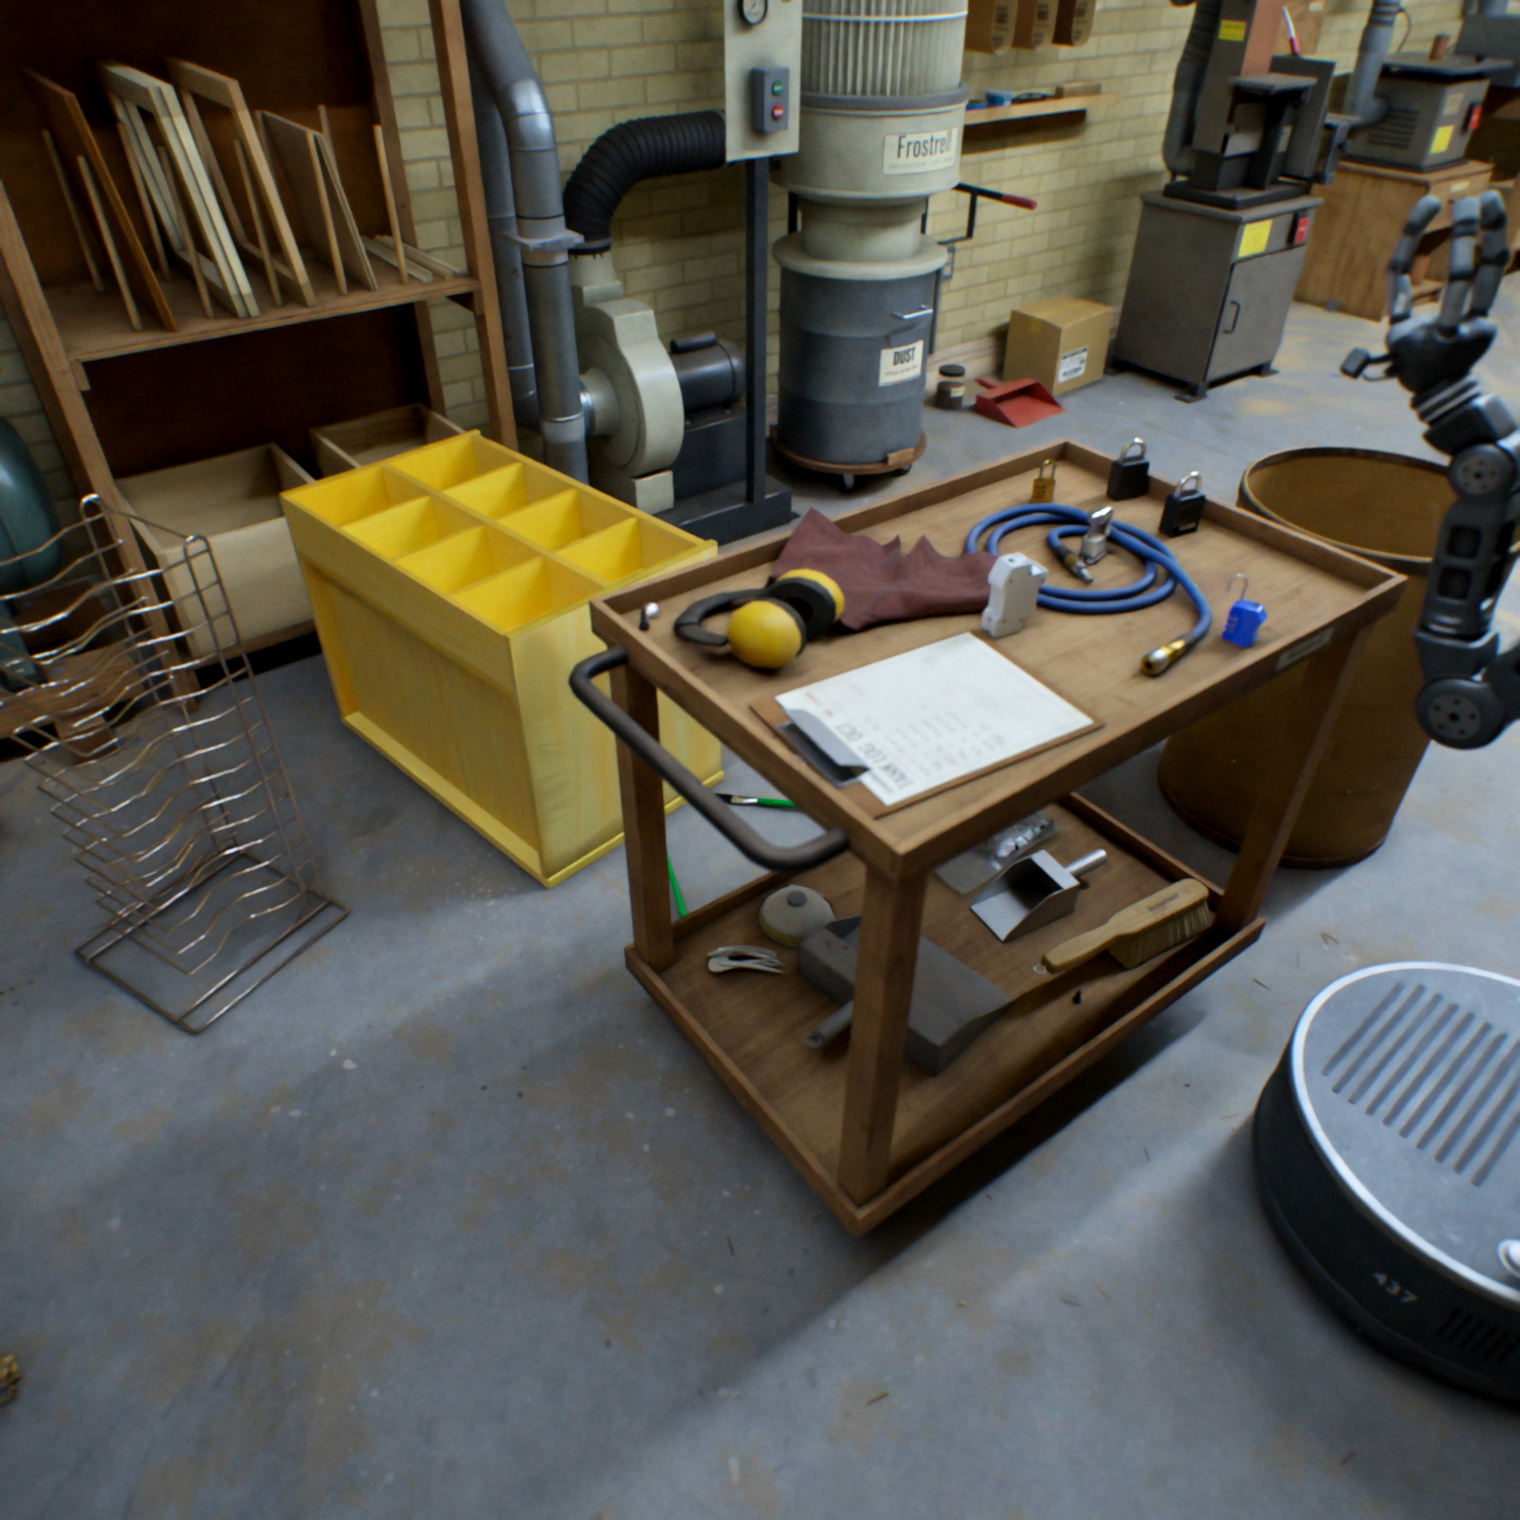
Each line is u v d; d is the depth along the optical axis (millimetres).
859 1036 1219
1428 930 2014
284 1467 1325
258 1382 1400
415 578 1900
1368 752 1963
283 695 2581
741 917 1823
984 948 1772
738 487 3221
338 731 2473
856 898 1858
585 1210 1583
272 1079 1754
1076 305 4132
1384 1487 1313
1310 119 3762
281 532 2465
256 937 1989
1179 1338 1447
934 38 2685
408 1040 1814
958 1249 1540
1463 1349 1317
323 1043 1809
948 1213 1581
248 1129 1683
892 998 1157
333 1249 1536
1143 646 1325
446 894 2076
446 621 1880
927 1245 1544
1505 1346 1284
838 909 1838
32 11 2144
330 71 2486
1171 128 3868
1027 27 3411
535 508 2139
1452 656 1211
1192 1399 1388
